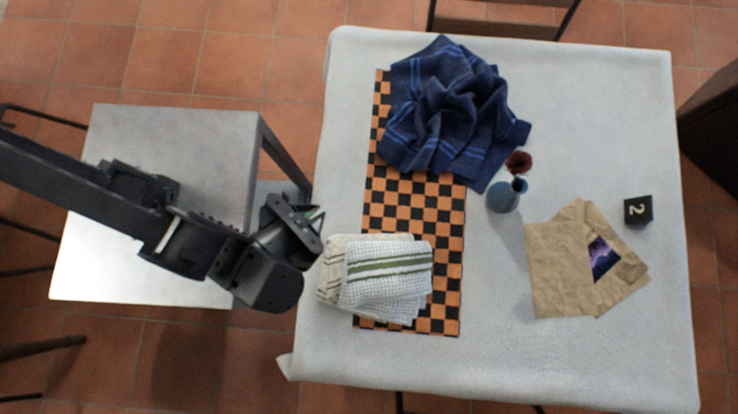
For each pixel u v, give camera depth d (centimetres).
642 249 79.5
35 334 148.6
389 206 81.6
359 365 74.5
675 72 170.4
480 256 79.4
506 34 99.4
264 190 134.3
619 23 175.7
